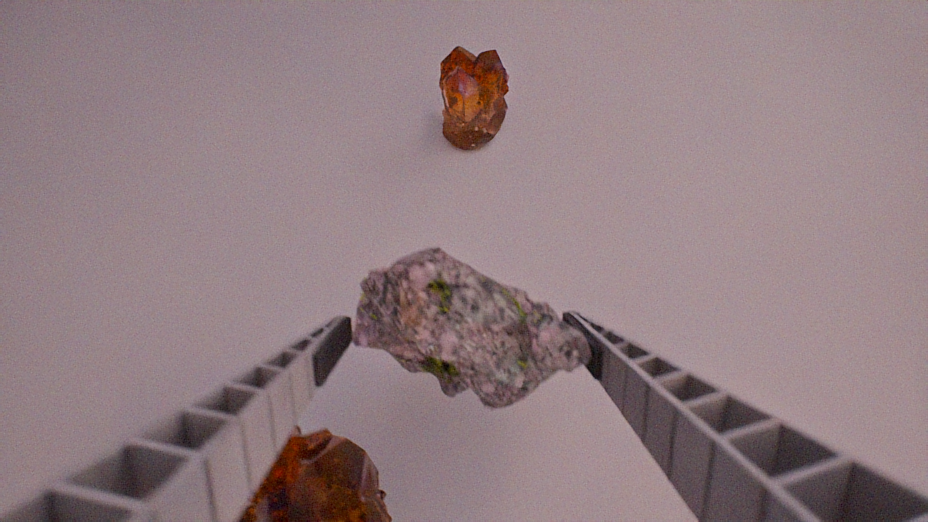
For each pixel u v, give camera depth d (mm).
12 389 180
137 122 292
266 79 330
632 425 85
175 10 393
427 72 344
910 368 202
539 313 104
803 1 460
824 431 182
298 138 288
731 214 259
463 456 171
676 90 342
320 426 176
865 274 235
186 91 316
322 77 334
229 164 270
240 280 217
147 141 280
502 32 391
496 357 111
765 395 191
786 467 63
